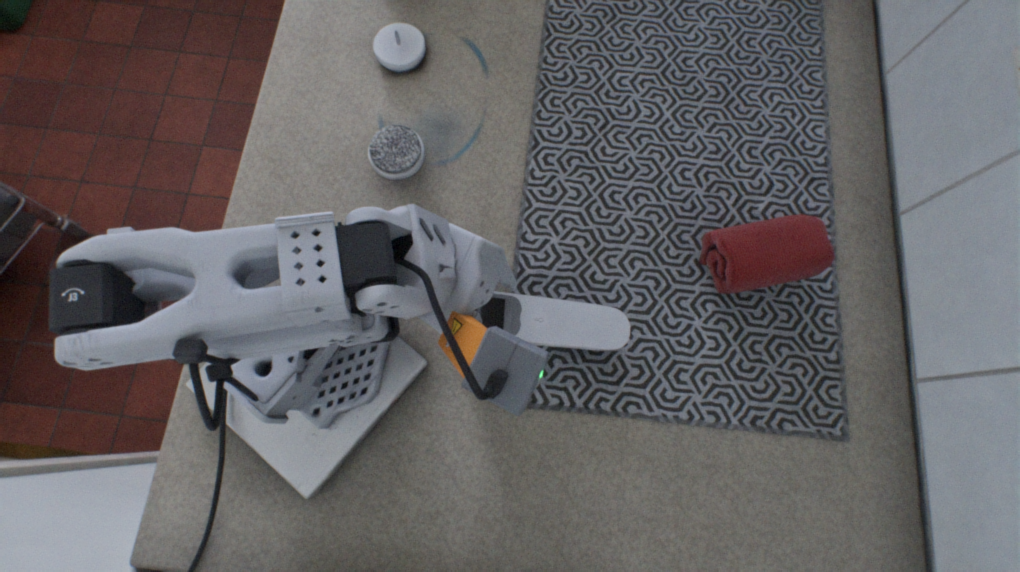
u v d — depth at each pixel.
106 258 0.247
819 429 0.423
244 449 0.412
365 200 0.471
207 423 0.248
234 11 1.616
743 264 0.402
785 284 0.456
